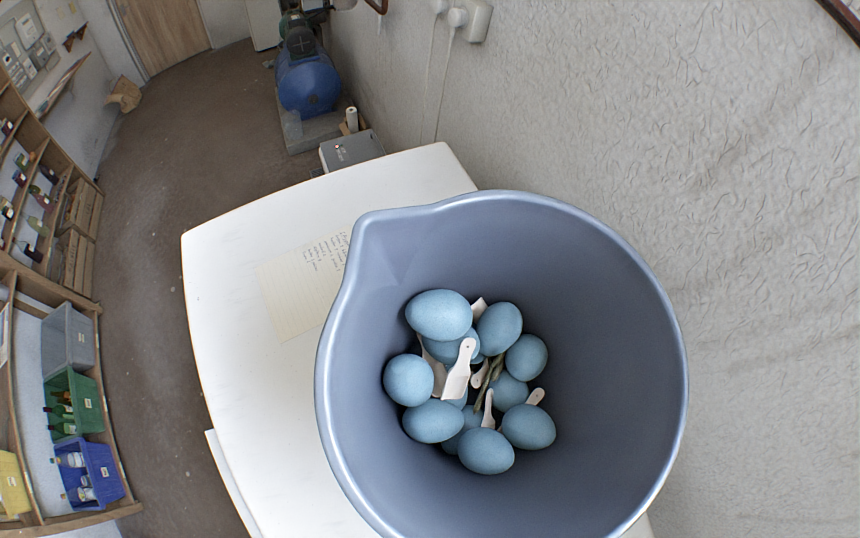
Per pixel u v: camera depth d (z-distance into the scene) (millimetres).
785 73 106
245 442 352
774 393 204
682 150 266
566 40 336
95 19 774
